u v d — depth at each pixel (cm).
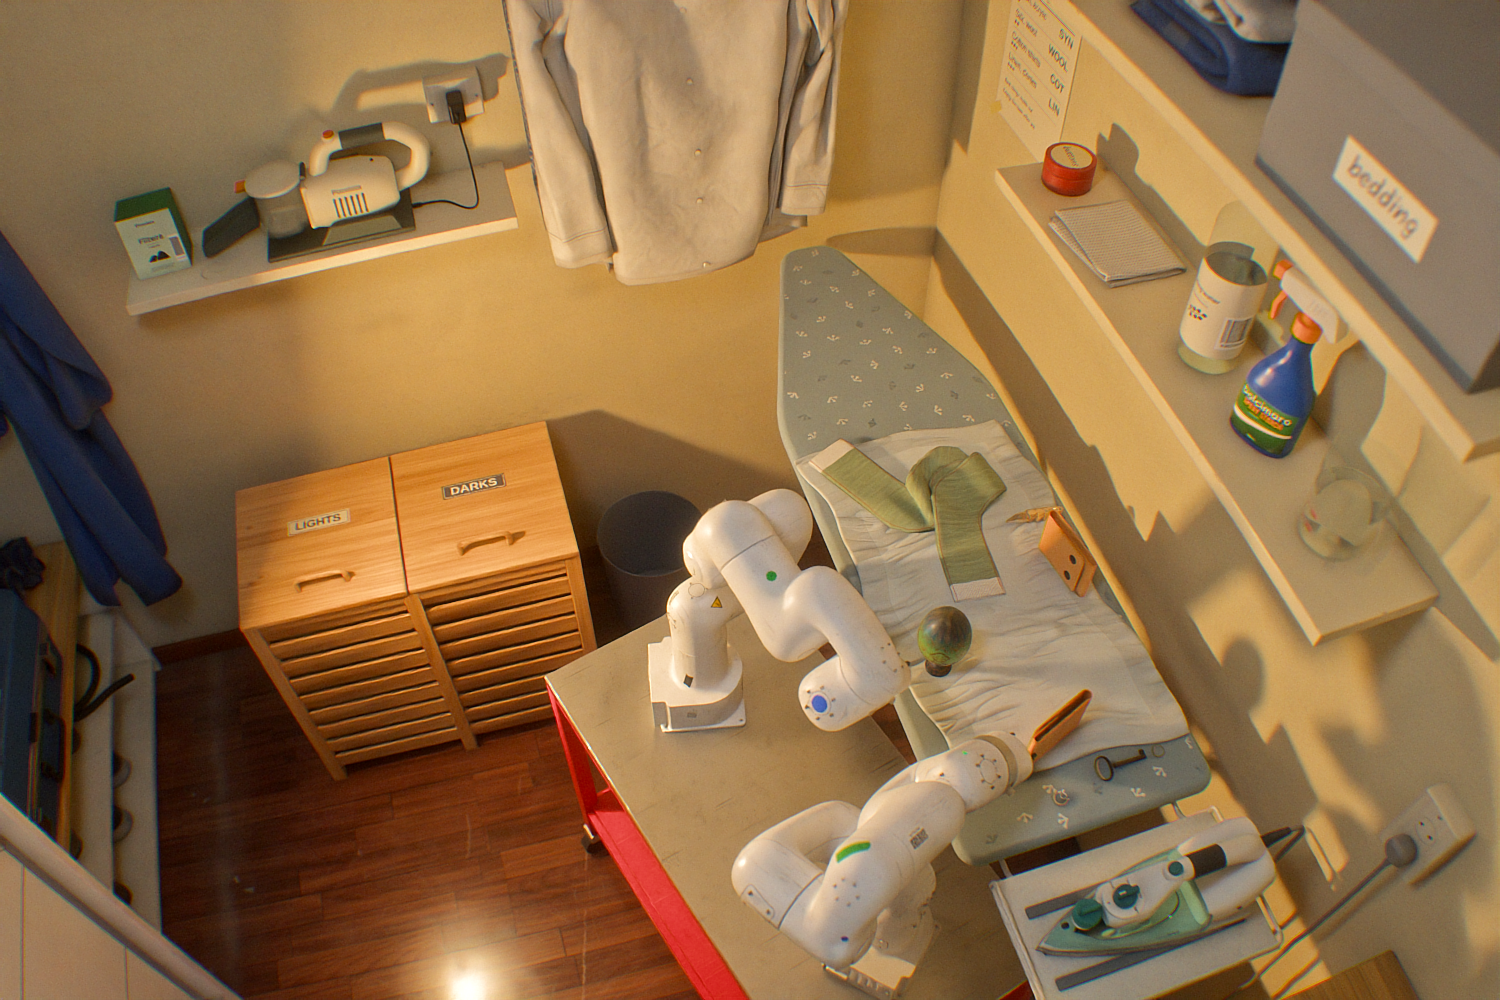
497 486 220.7
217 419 218.8
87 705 230.1
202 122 172.2
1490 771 112.3
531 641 233.1
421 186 190.6
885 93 205.4
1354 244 85.6
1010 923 140.8
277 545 212.7
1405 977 131.0
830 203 221.8
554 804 246.2
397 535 213.8
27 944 145.1
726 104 178.8
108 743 224.6
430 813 244.8
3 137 162.1
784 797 174.1
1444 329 78.4
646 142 178.2
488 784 249.2
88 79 160.3
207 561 247.5
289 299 203.2
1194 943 140.0
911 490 180.1
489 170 192.8
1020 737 157.3
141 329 197.8
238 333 205.3
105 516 205.7
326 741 237.9
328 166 175.8
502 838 241.3
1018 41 179.5
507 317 221.3
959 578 173.0
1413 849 122.2
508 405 238.8
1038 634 167.6
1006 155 195.1
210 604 258.3
